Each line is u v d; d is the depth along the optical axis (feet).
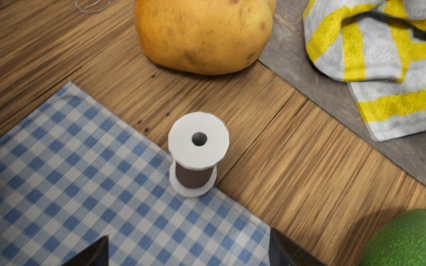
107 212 0.608
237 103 0.776
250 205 0.679
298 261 0.314
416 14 0.825
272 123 0.775
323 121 0.810
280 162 0.736
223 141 0.525
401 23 0.934
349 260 0.676
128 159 0.656
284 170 0.730
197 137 0.540
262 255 0.635
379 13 0.924
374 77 0.834
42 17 0.756
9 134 0.625
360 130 0.818
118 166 0.647
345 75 0.847
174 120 0.721
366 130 0.822
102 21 0.788
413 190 0.784
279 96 0.812
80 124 0.664
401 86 0.895
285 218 0.684
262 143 0.746
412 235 0.520
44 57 0.715
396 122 0.837
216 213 0.650
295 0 0.966
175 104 0.738
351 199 0.737
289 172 0.731
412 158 0.817
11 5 0.751
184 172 0.563
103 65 0.739
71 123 0.661
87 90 0.705
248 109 0.776
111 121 0.681
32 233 0.567
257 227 0.656
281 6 0.942
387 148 0.813
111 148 0.658
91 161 0.640
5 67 0.685
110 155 0.652
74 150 0.642
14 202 0.580
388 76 0.830
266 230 0.658
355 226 0.711
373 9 0.915
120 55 0.760
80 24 0.771
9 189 0.586
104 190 0.623
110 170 0.641
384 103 0.855
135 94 0.726
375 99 0.854
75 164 0.631
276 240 0.358
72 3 0.791
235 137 0.737
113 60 0.750
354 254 0.684
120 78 0.735
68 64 0.721
